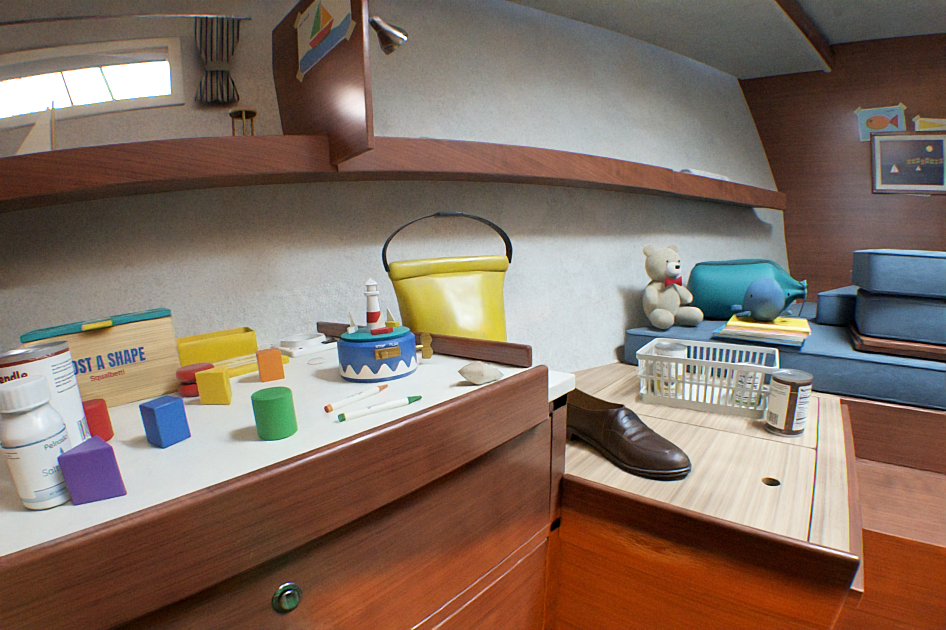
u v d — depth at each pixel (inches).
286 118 33.95
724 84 64.46
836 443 23.82
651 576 19.19
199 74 31.17
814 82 57.01
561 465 21.48
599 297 50.04
